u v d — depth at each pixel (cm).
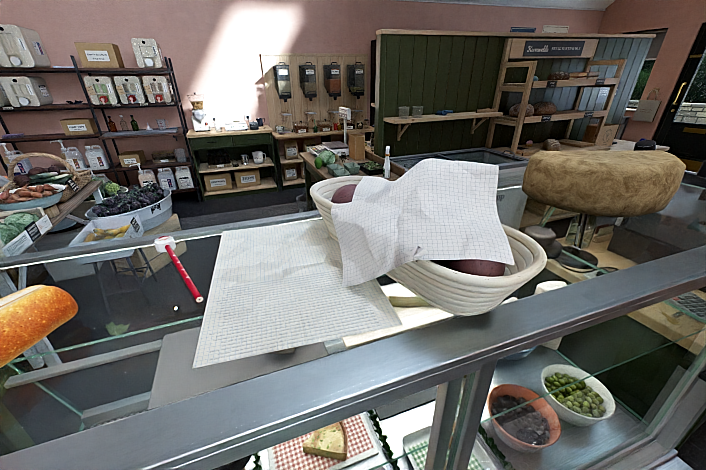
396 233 34.5
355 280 38.8
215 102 439.8
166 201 280.8
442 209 35.3
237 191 451.5
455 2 492.4
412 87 266.4
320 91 479.2
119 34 377.3
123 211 253.5
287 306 36.5
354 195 50.1
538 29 564.4
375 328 33.1
